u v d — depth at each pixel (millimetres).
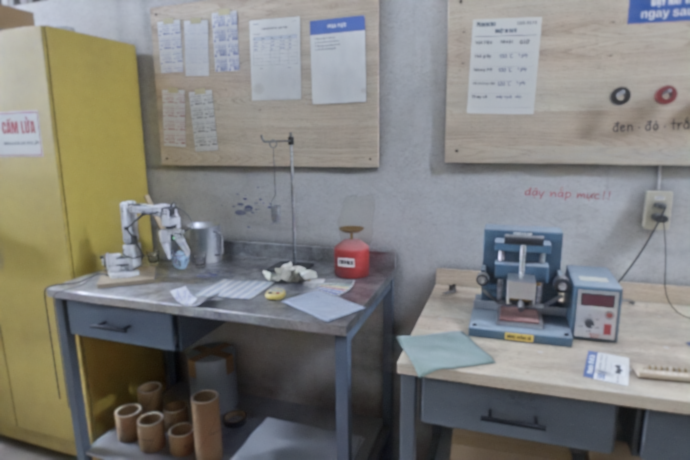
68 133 1692
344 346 1282
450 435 1796
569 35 1461
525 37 1501
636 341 1241
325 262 1867
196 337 1560
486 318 1341
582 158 1513
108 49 1841
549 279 1386
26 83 1635
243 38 1820
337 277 1670
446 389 1137
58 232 1714
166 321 1455
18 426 2028
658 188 1470
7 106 1683
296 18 1737
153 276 1648
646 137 1445
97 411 1877
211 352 1972
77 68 1712
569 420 1057
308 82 1769
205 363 1890
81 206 1762
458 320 1402
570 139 1514
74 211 1734
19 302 1853
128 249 1624
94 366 1854
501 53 1532
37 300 1817
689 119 1400
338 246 1662
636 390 1005
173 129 1995
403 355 1186
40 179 1695
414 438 1210
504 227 1435
